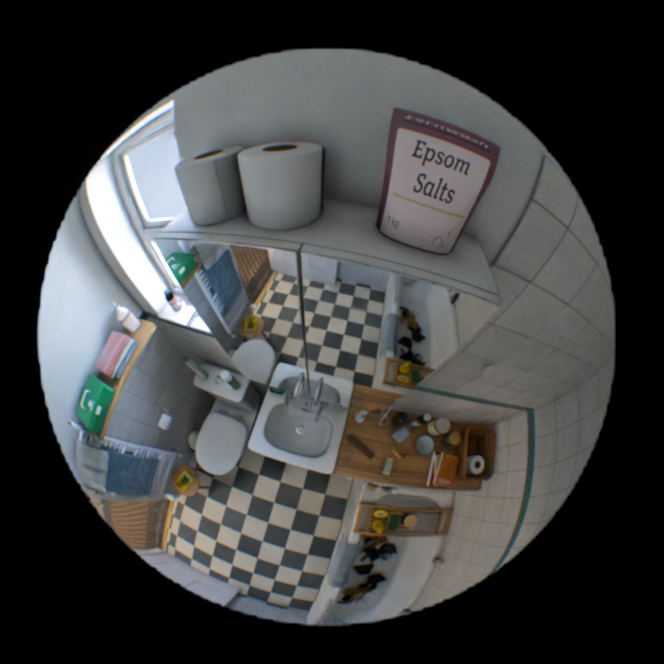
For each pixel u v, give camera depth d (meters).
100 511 0.808
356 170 0.272
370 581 1.011
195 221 0.270
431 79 0.108
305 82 0.159
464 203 0.194
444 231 0.225
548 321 0.339
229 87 0.155
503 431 0.942
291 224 0.258
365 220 0.287
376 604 0.825
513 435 0.848
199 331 0.942
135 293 0.816
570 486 0.258
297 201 0.234
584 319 0.293
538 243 0.244
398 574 1.024
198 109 0.186
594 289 0.217
